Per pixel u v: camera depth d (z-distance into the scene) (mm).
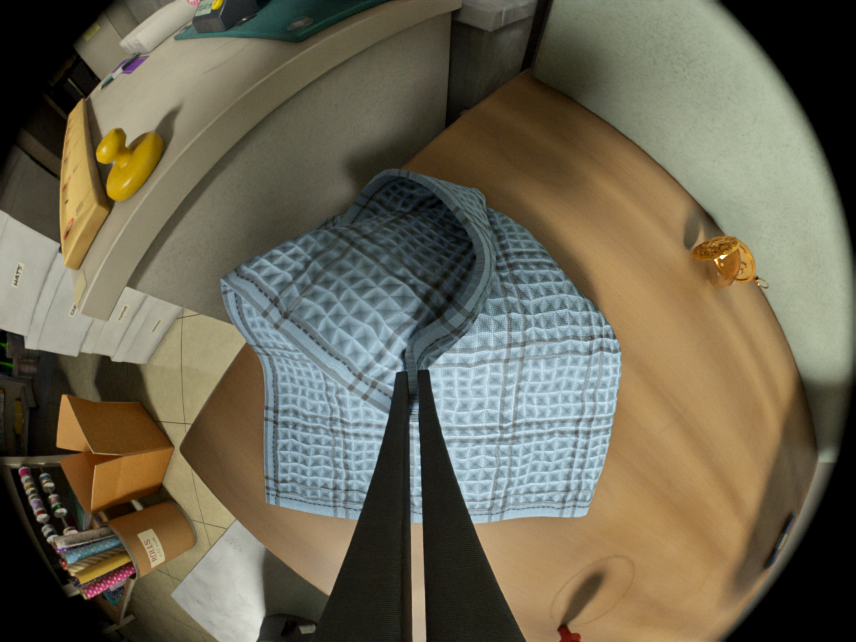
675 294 154
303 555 133
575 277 158
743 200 121
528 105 185
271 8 145
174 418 968
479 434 127
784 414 126
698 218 164
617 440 139
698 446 133
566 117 182
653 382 144
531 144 176
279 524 137
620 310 153
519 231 135
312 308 101
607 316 153
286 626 257
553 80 181
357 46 155
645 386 144
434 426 73
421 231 126
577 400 123
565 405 125
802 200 62
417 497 135
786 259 105
